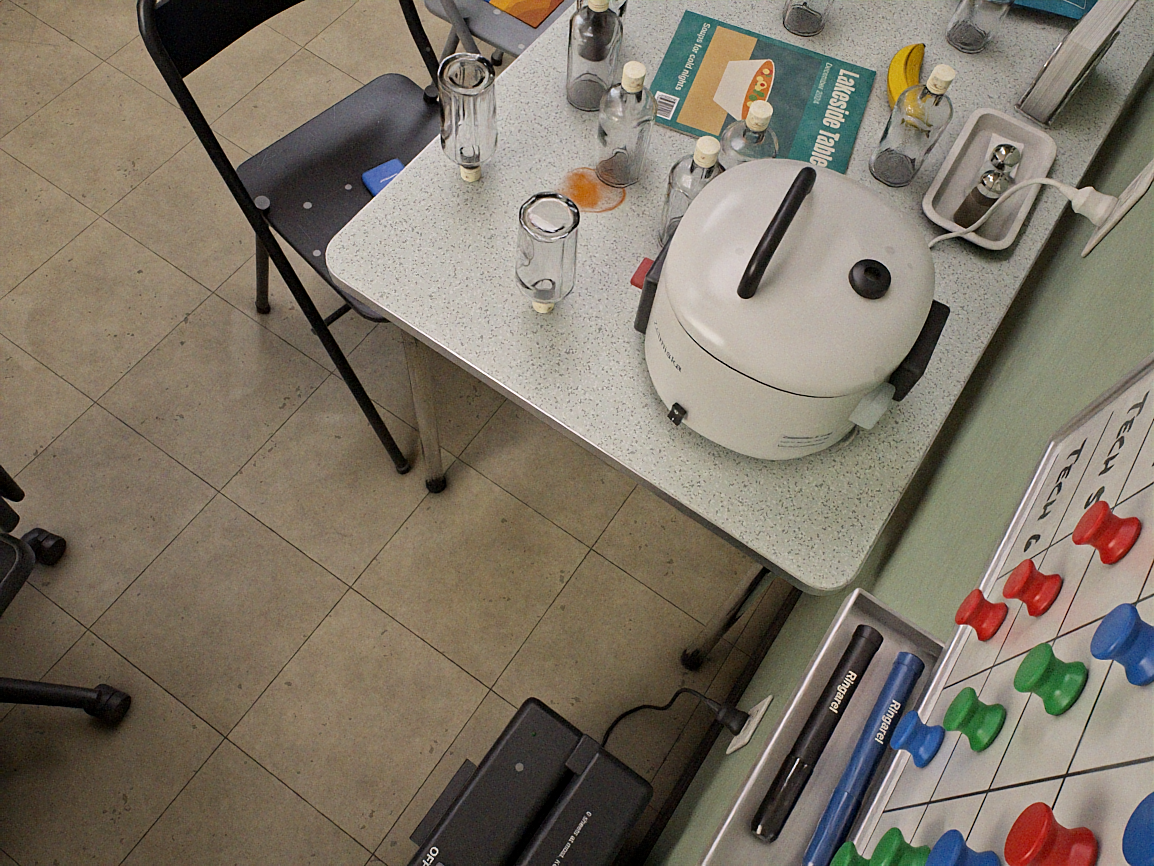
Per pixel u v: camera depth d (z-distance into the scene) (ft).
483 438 6.063
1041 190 4.129
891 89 4.202
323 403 6.080
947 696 1.727
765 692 4.365
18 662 5.259
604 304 3.699
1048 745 1.227
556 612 5.614
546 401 3.496
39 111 6.900
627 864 5.061
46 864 4.852
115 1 7.418
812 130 4.153
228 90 7.127
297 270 6.495
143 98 7.029
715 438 3.359
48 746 5.088
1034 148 4.204
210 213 6.639
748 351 2.881
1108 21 4.006
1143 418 1.648
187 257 6.469
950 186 4.086
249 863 4.923
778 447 3.246
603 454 3.456
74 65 7.110
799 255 2.981
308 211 4.908
